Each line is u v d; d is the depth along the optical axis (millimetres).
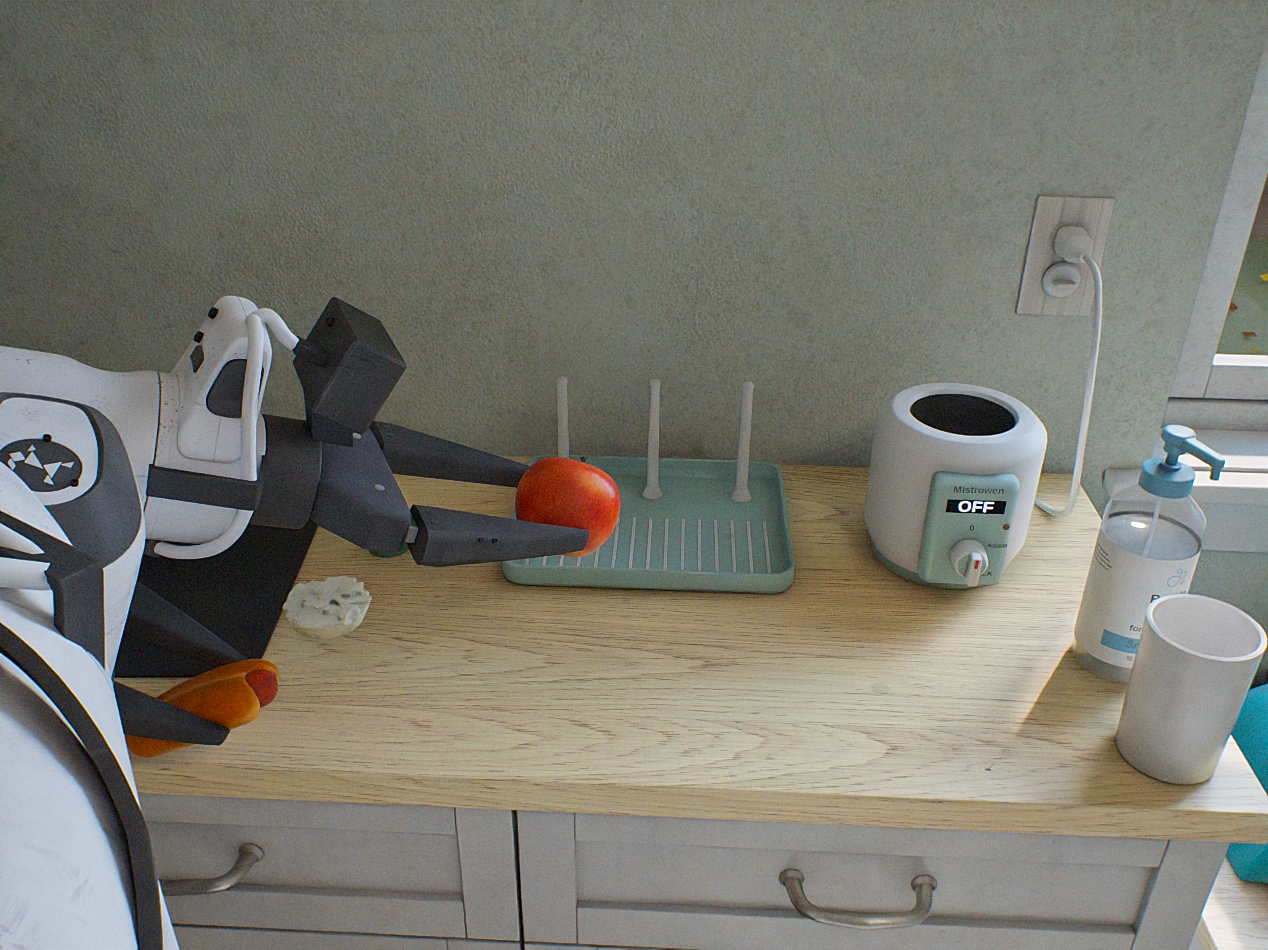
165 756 775
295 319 1114
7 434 477
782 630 905
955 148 999
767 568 970
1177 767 750
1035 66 962
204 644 738
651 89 988
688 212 1040
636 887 837
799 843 795
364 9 967
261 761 772
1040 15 942
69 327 1131
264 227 1069
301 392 1154
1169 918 813
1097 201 1011
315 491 604
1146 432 1127
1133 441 1132
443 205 1049
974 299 1067
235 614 913
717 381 1123
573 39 971
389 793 769
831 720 812
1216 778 765
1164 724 740
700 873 826
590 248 1062
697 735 798
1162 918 813
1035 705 828
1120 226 1026
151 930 227
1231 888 1031
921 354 1098
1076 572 980
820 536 1028
